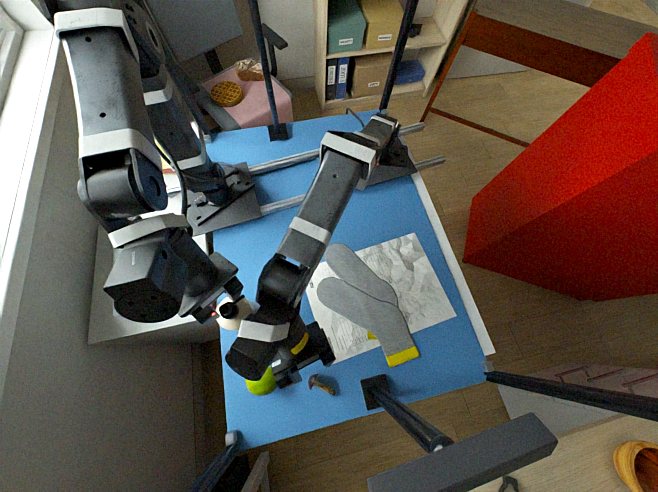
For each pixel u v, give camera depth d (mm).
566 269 1331
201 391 1331
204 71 1881
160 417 992
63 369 659
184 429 1133
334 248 688
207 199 670
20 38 827
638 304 1600
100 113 277
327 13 1585
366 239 705
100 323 746
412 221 730
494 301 1575
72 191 797
